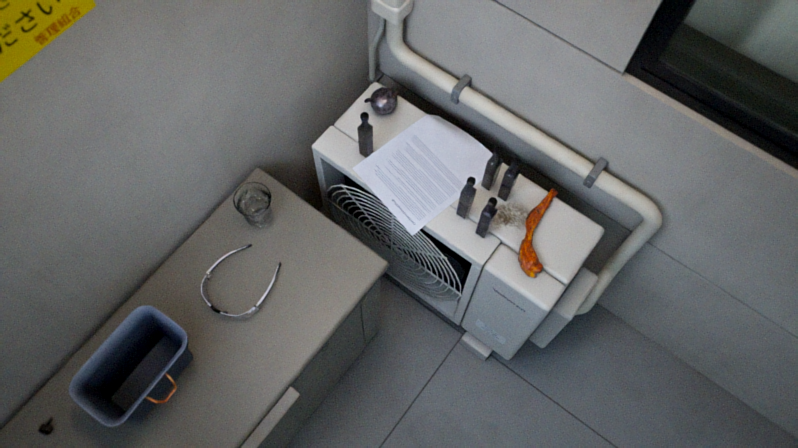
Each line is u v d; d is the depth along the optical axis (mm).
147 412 1295
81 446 1280
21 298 1138
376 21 1583
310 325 1383
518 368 1881
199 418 1304
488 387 1858
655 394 1853
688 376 1875
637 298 1786
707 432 1811
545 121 1453
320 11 1400
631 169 1387
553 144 1438
